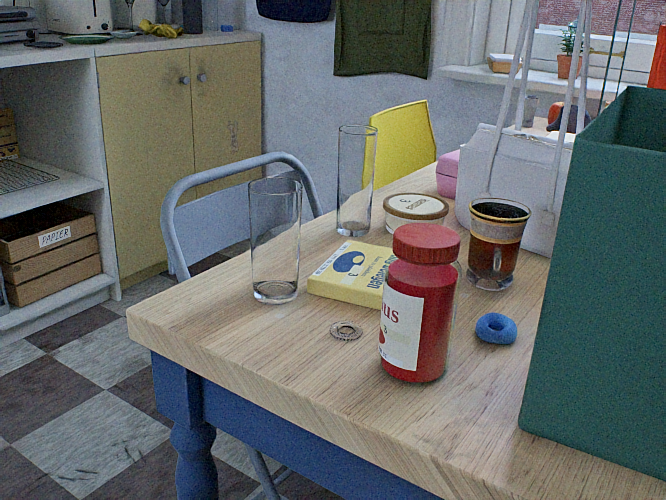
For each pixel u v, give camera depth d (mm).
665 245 445
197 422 777
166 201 1074
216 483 855
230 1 2593
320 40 2401
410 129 1776
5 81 2246
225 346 671
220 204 1199
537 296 802
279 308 751
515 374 642
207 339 683
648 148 723
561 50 1922
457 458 527
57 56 1823
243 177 2671
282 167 2722
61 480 1469
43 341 2012
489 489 502
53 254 2057
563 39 1917
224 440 1625
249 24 2574
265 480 1102
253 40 2498
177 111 2269
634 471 517
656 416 492
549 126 1644
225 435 1643
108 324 2125
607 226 463
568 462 525
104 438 1611
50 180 2084
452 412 583
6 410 1691
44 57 1790
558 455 533
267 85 2624
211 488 844
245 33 2456
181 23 2794
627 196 448
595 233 469
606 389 506
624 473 514
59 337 2038
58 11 2140
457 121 2184
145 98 2134
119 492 1445
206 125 2409
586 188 461
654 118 708
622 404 503
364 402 592
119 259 2227
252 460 1103
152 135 2203
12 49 1834
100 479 1479
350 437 577
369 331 710
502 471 514
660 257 450
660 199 437
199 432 803
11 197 1922
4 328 1914
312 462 685
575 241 479
